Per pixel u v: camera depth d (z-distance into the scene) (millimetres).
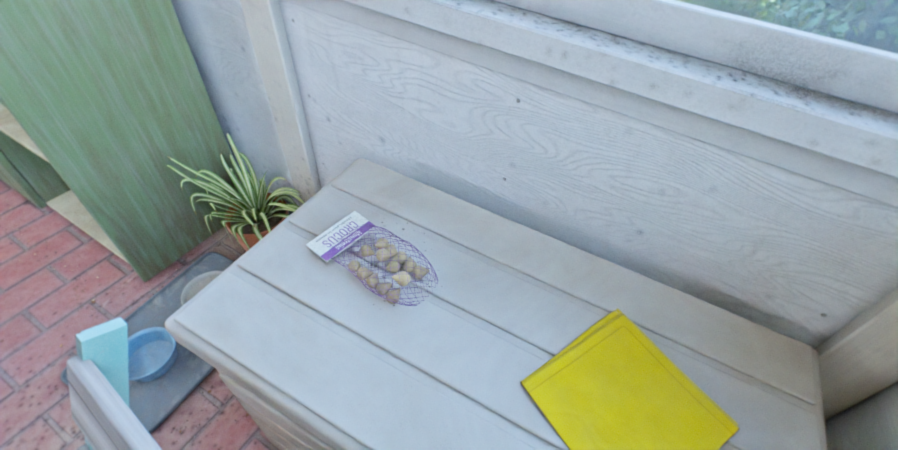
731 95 508
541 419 521
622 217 730
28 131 849
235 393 701
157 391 1001
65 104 884
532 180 785
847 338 623
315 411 510
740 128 545
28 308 1132
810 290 634
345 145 1020
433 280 654
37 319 1111
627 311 639
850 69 482
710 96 520
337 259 670
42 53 821
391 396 528
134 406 974
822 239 581
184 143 1144
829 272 603
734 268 677
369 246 646
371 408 516
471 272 670
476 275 666
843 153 484
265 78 983
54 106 870
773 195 580
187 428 955
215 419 971
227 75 1105
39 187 1241
